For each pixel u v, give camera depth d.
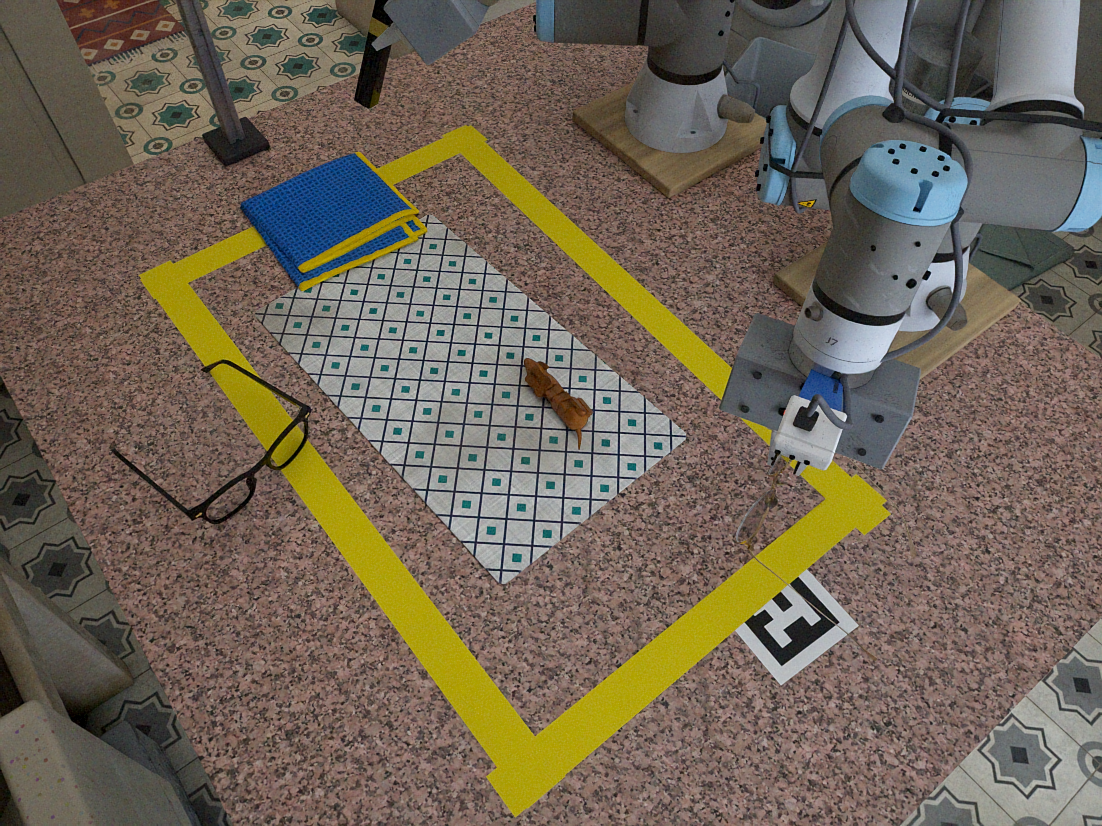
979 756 1.538
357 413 0.839
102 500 0.783
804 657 0.711
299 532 0.768
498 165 1.055
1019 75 0.580
